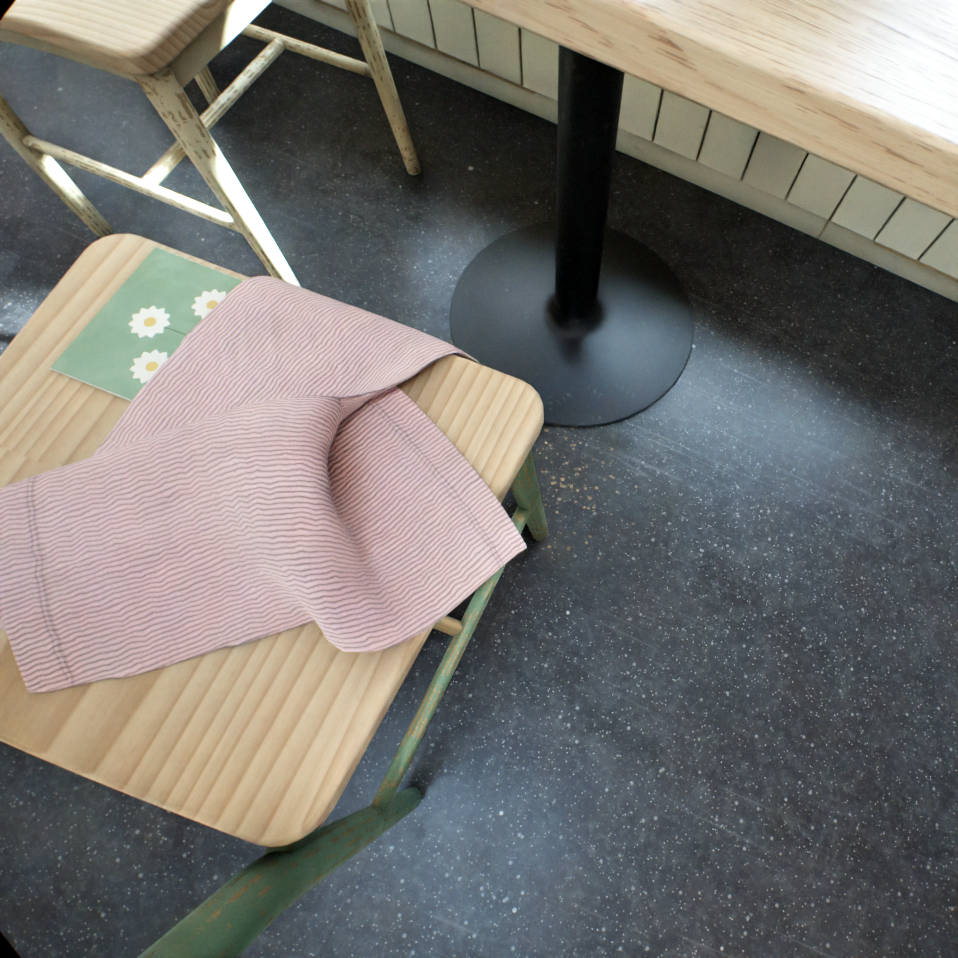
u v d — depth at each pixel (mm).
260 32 885
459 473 424
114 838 681
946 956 754
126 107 1042
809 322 1077
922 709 861
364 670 375
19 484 366
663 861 750
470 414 445
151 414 406
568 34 211
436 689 604
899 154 200
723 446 966
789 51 196
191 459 362
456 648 621
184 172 1010
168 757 344
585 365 964
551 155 1134
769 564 907
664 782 782
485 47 1048
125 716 349
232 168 1026
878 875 777
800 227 1142
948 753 844
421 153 1093
